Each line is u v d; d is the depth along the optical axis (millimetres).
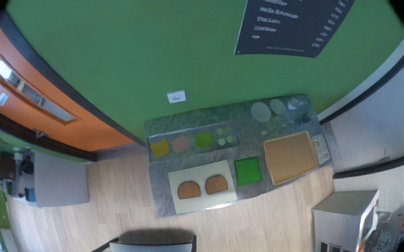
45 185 787
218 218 1422
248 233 1341
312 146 759
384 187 477
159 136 810
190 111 866
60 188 1000
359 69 567
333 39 357
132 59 396
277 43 418
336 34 322
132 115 746
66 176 1160
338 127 1435
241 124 836
